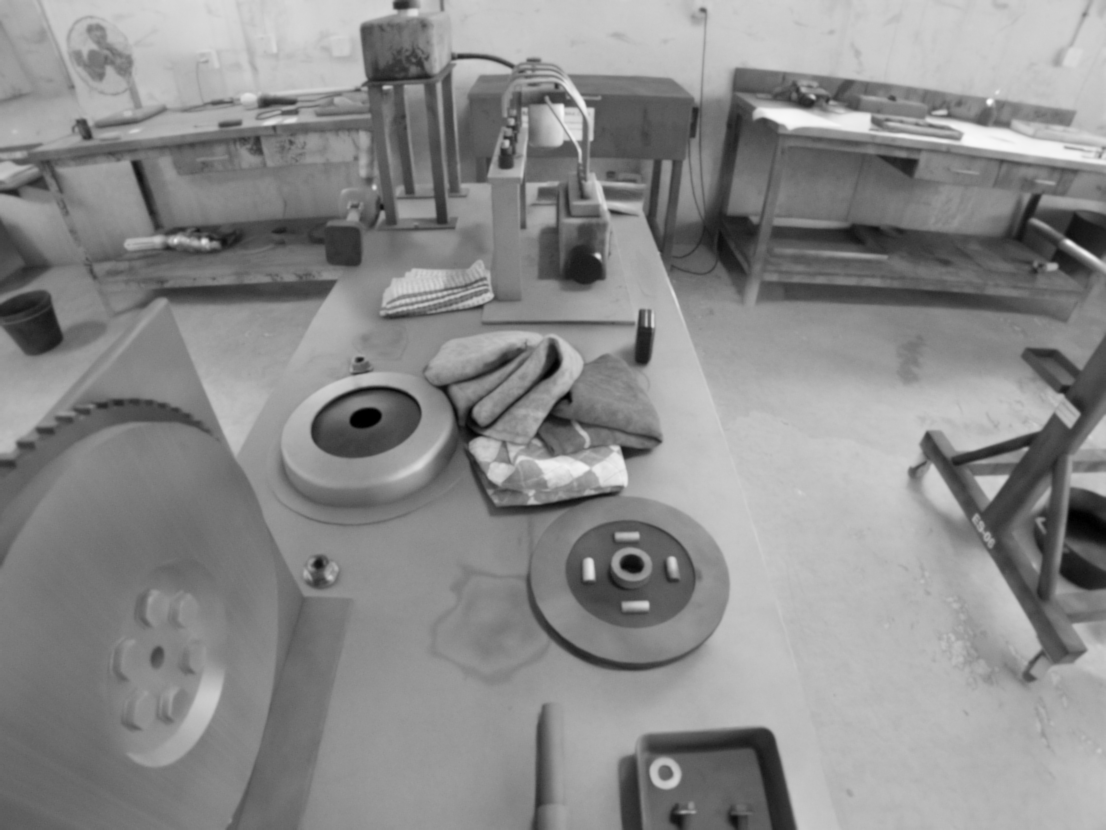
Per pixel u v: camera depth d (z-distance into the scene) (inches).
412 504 24.21
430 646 19.41
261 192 116.23
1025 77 99.33
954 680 50.56
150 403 11.32
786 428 79.39
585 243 37.32
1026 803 41.50
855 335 98.92
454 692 18.17
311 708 17.20
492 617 20.34
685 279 113.30
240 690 13.54
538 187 52.24
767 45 98.86
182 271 100.25
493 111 86.60
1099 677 49.59
